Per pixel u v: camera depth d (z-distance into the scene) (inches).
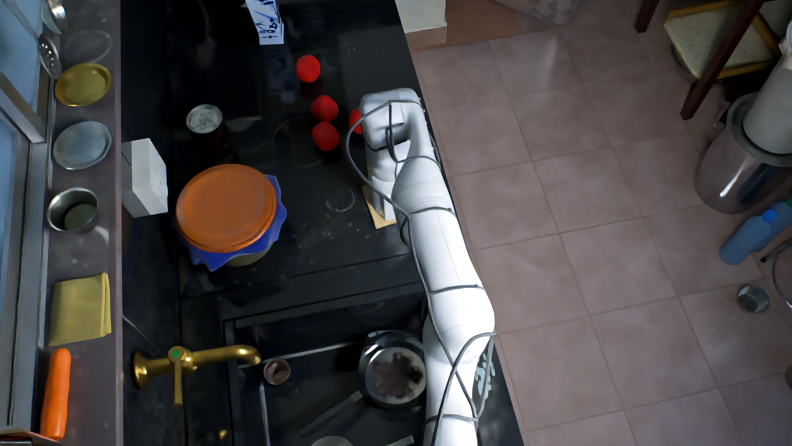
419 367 57.24
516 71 101.40
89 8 47.94
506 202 90.18
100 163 41.37
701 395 77.30
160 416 41.50
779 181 80.77
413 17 98.30
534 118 97.03
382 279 51.48
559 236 87.62
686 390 77.60
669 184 91.34
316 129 55.90
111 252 38.35
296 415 55.39
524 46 103.86
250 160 56.99
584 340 80.67
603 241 87.17
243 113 59.46
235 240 47.12
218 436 45.86
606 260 85.84
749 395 77.24
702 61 93.90
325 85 60.93
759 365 78.96
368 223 53.89
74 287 37.03
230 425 46.26
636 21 106.25
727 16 98.09
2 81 37.22
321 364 57.48
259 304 50.57
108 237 38.83
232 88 60.87
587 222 88.57
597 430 75.50
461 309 33.72
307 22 64.81
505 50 103.49
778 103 71.56
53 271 37.80
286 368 56.38
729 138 79.91
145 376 38.22
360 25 64.54
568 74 101.02
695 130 95.82
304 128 58.58
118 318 36.60
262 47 63.28
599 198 90.35
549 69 101.53
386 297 50.83
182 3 66.24
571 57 102.77
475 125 96.51
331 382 56.71
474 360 35.71
